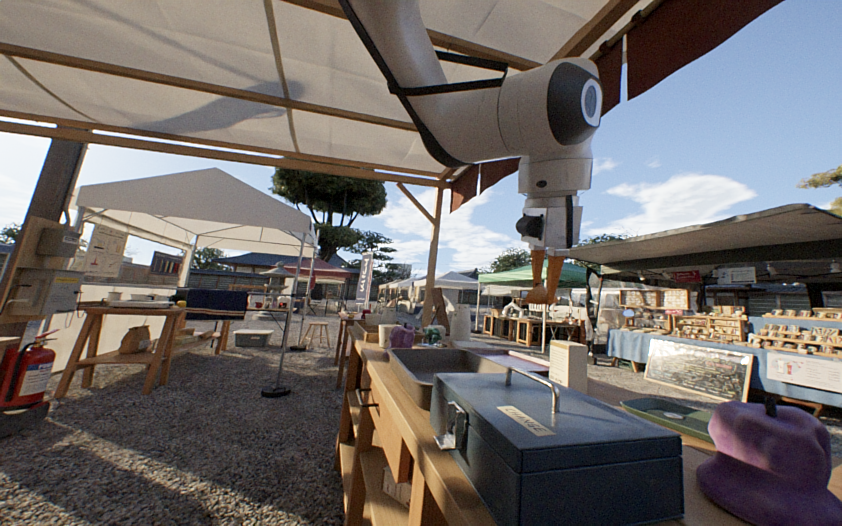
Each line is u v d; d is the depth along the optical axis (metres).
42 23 0.828
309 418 1.849
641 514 0.224
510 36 0.869
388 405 0.479
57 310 1.567
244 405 1.985
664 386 3.202
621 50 0.774
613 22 0.761
